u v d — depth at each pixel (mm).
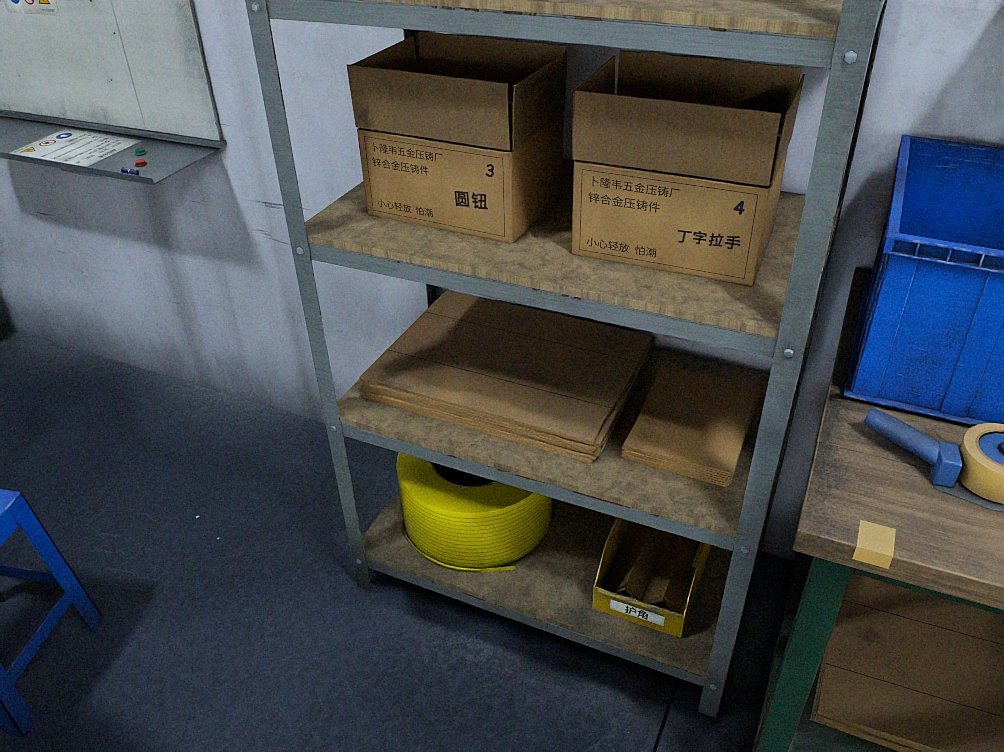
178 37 1976
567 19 1066
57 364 2906
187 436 2564
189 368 2745
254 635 1959
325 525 2243
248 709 1801
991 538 1025
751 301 1250
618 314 1289
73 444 2548
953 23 1309
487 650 1909
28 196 2603
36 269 2812
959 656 1568
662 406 1665
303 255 1503
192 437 2559
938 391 1194
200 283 2476
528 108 1333
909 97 1398
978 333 1119
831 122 996
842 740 1491
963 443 1094
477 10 1111
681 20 1007
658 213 1282
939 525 1046
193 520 2271
